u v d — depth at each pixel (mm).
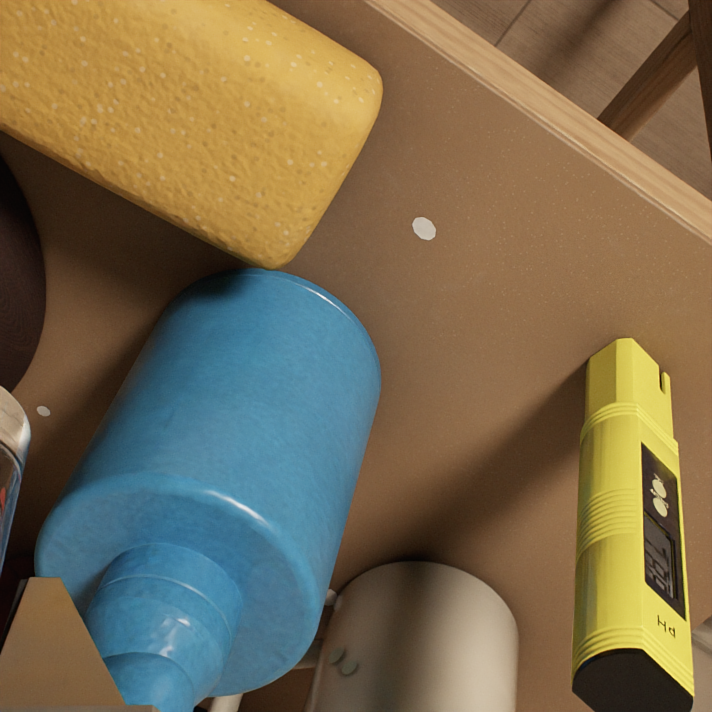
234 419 381
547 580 510
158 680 322
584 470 397
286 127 376
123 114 381
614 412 409
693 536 488
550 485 485
